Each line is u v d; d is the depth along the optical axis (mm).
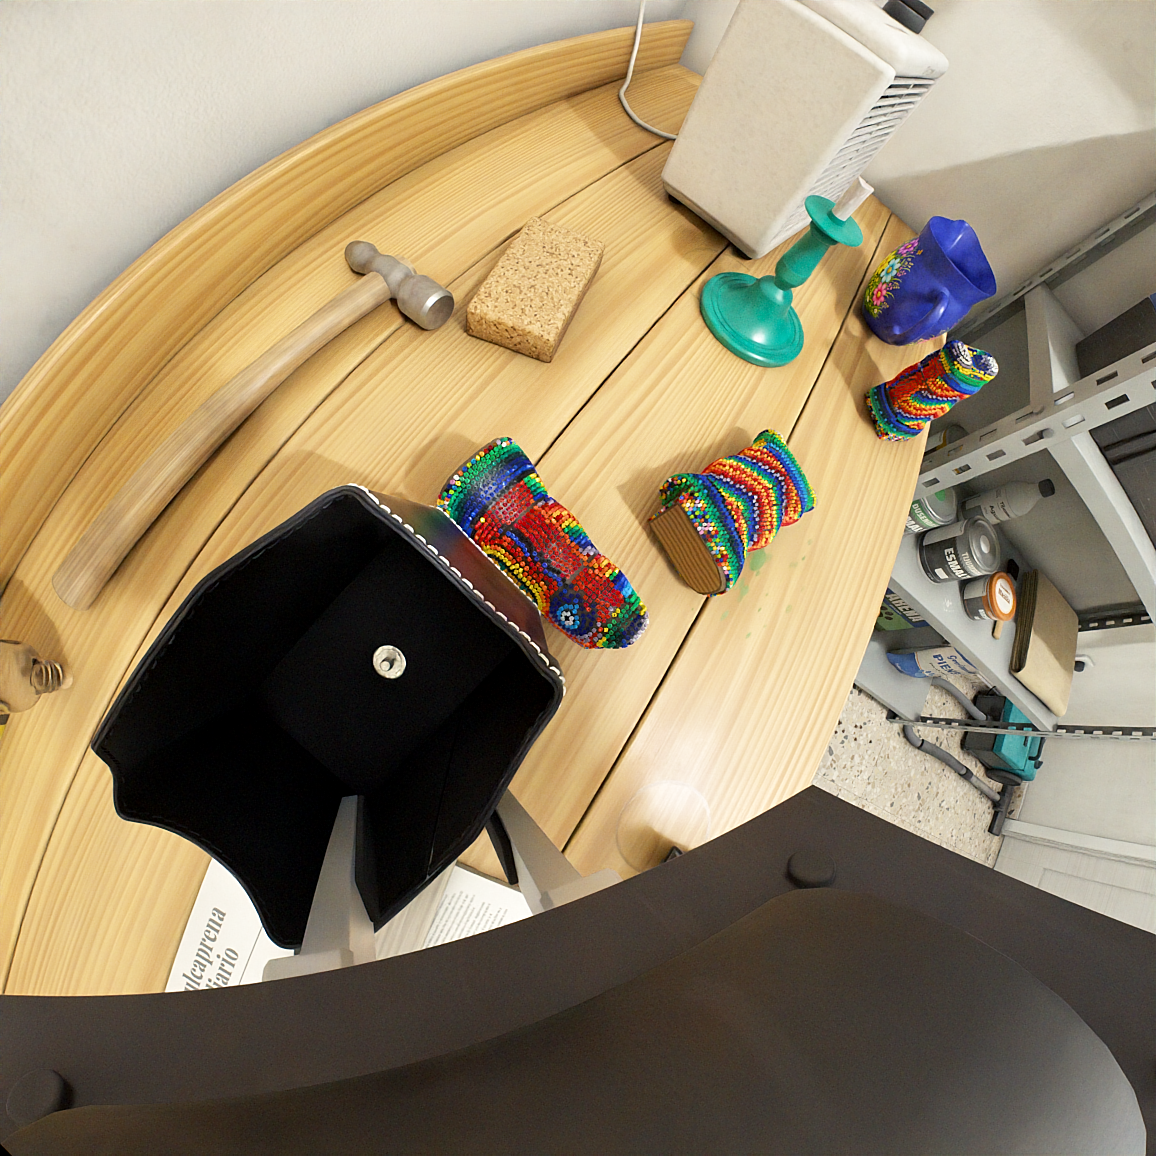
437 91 242
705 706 275
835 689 308
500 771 90
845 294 419
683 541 260
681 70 464
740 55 217
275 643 128
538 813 231
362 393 248
